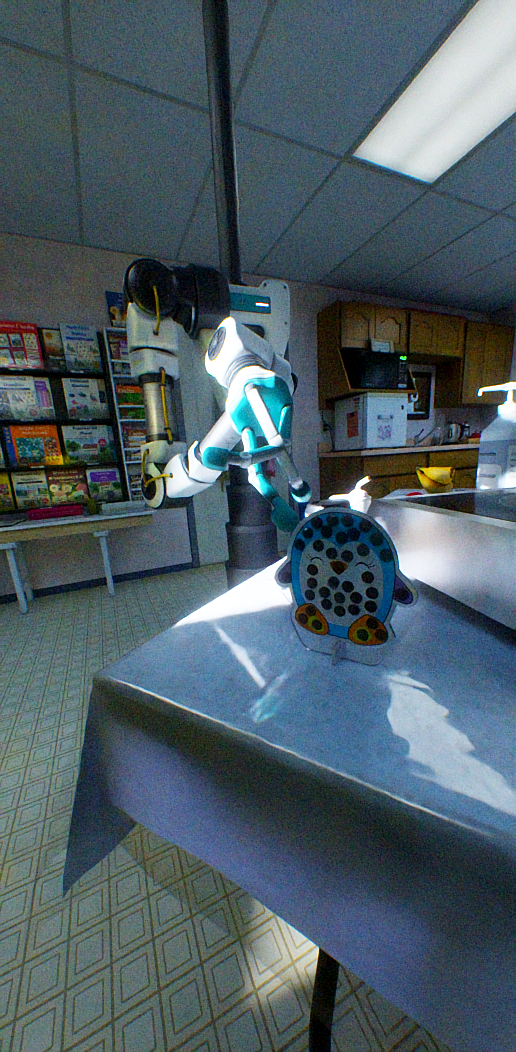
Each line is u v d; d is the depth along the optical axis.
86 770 0.325
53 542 2.576
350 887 0.210
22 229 2.112
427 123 1.586
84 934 0.708
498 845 0.161
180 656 0.324
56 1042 0.576
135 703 0.283
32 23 1.143
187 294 0.702
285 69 1.325
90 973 0.653
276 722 0.236
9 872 0.825
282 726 0.232
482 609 0.309
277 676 0.285
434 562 0.366
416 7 1.162
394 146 1.696
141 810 0.316
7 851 0.871
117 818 0.350
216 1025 0.584
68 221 2.068
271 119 1.518
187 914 0.729
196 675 0.293
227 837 0.264
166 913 0.733
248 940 0.684
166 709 0.264
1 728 1.292
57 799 1.001
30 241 2.188
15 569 2.237
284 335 0.824
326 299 3.093
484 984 0.178
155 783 0.295
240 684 0.278
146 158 1.673
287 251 2.509
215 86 0.711
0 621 2.223
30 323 2.236
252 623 0.379
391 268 2.834
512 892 0.162
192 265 0.707
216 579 2.755
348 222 2.232
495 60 1.342
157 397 0.735
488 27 1.234
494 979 0.175
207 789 0.262
